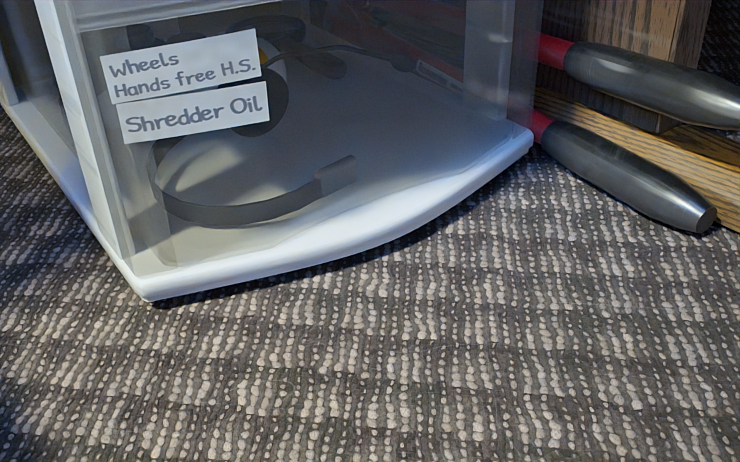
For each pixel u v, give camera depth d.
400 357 0.461
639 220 0.557
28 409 0.449
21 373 0.475
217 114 0.447
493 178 0.619
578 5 0.593
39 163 0.700
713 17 0.863
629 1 0.553
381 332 0.480
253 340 0.483
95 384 0.462
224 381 0.456
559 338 0.464
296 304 0.509
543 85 0.655
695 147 0.554
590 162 0.576
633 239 0.539
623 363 0.443
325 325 0.490
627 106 0.587
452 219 0.576
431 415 0.422
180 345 0.485
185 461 0.409
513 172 0.624
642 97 0.532
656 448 0.393
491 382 0.439
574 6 0.597
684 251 0.523
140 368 0.470
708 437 0.396
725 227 0.542
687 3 0.518
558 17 0.614
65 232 0.602
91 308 0.522
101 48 0.740
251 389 0.449
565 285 0.504
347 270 0.535
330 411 0.430
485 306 0.493
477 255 0.537
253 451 0.411
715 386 0.424
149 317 0.510
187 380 0.459
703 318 0.468
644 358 0.445
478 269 0.524
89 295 0.534
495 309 0.490
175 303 0.519
